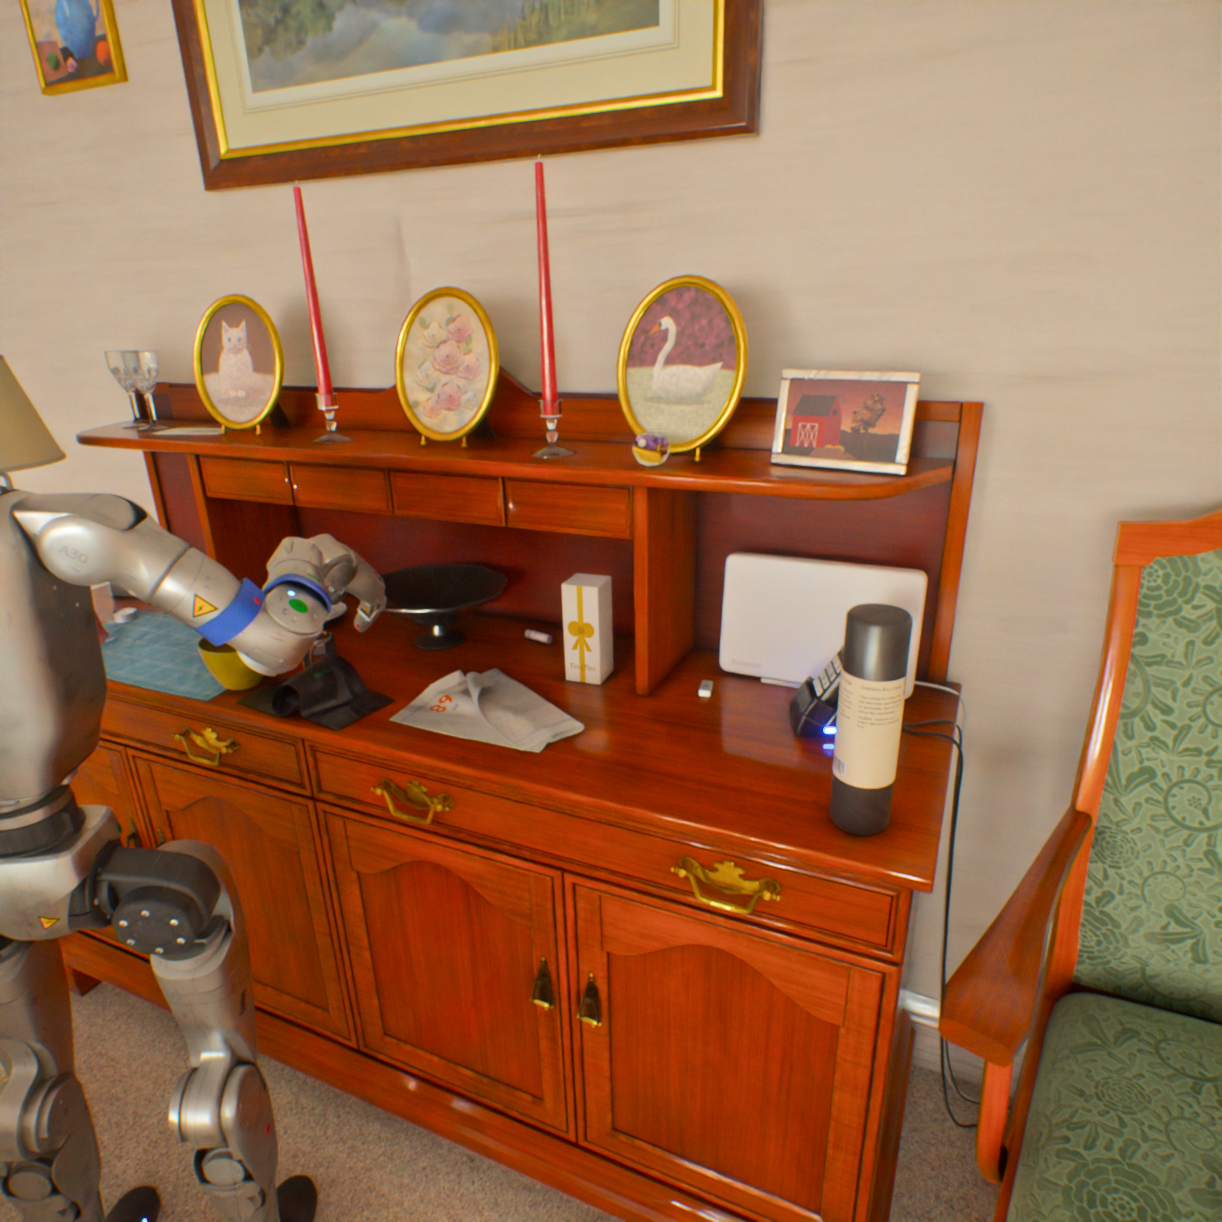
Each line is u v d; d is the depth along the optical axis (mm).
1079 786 994
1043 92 946
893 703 791
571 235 1233
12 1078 1006
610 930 1013
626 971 1033
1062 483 1072
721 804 904
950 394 1092
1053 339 1023
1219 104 887
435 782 1052
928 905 1365
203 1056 1022
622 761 994
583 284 1251
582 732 1063
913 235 1048
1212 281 940
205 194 1488
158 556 758
